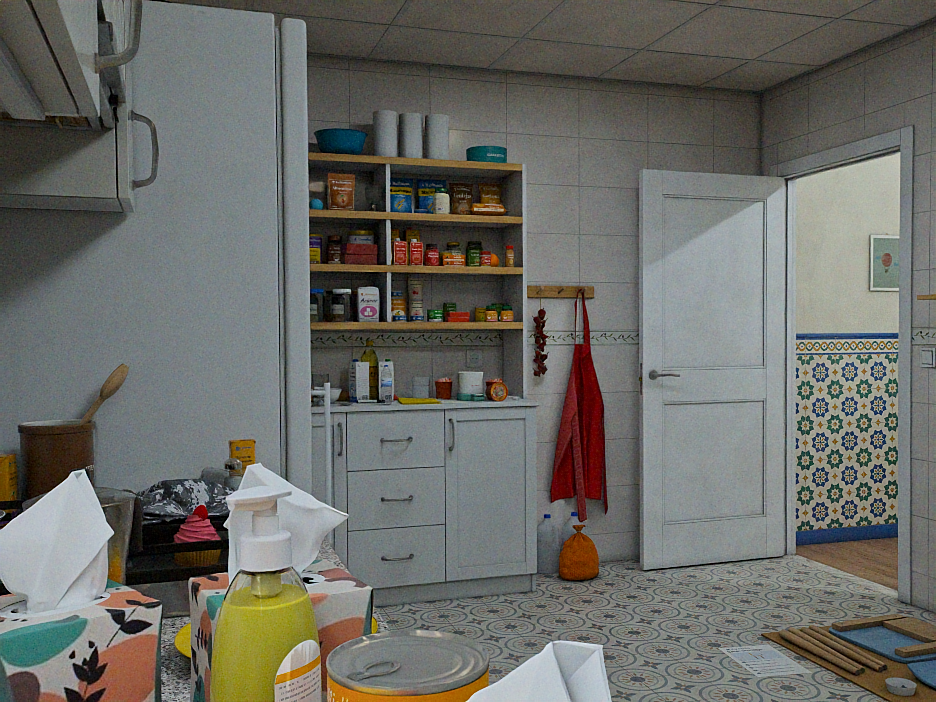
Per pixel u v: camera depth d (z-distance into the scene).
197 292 1.804
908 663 3.352
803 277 5.195
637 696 3.069
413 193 4.492
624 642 3.599
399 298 4.348
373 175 4.411
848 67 4.428
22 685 0.601
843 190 5.263
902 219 4.097
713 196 4.741
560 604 4.101
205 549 1.176
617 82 4.813
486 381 4.389
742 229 4.818
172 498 1.384
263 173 1.837
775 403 4.901
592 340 4.805
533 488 4.270
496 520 4.226
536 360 4.656
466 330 4.592
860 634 3.623
